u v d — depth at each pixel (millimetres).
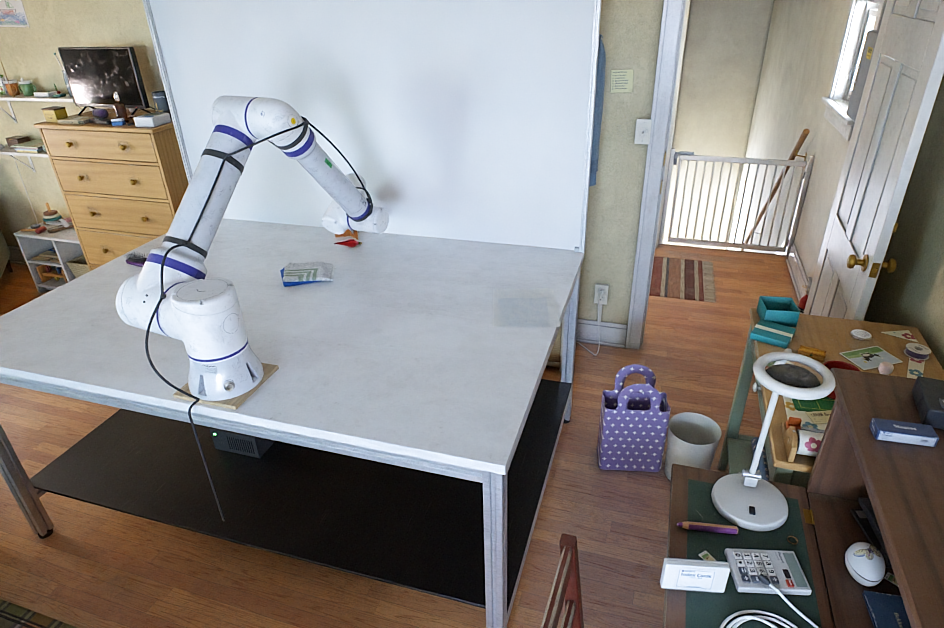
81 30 3546
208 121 2698
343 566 1886
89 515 2405
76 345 1904
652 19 2619
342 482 2208
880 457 1058
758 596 1201
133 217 3453
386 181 2578
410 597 2050
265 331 1952
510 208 2469
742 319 3652
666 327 3592
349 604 2031
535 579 2099
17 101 3961
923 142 2296
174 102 2703
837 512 1383
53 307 2142
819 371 1156
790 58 5426
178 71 2621
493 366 1741
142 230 3479
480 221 2537
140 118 3129
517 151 2348
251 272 2363
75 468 2305
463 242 2579
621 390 2501
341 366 1761
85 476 2265
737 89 7511
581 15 2057
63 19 3548
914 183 2333
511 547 1935
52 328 2006
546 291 2151
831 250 2641
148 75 3550
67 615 2014
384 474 2239
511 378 1686
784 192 4918
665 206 4494
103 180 3390
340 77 2417
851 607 1173
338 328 1957
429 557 1909
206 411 1610
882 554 1259
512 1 2099
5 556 2233
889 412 1166
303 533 2005
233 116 1744
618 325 3364
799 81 4879
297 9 2337
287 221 2830
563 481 2509
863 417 1155
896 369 1842
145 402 1672
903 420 1144
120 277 2355
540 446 2353
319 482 2211
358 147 2541
